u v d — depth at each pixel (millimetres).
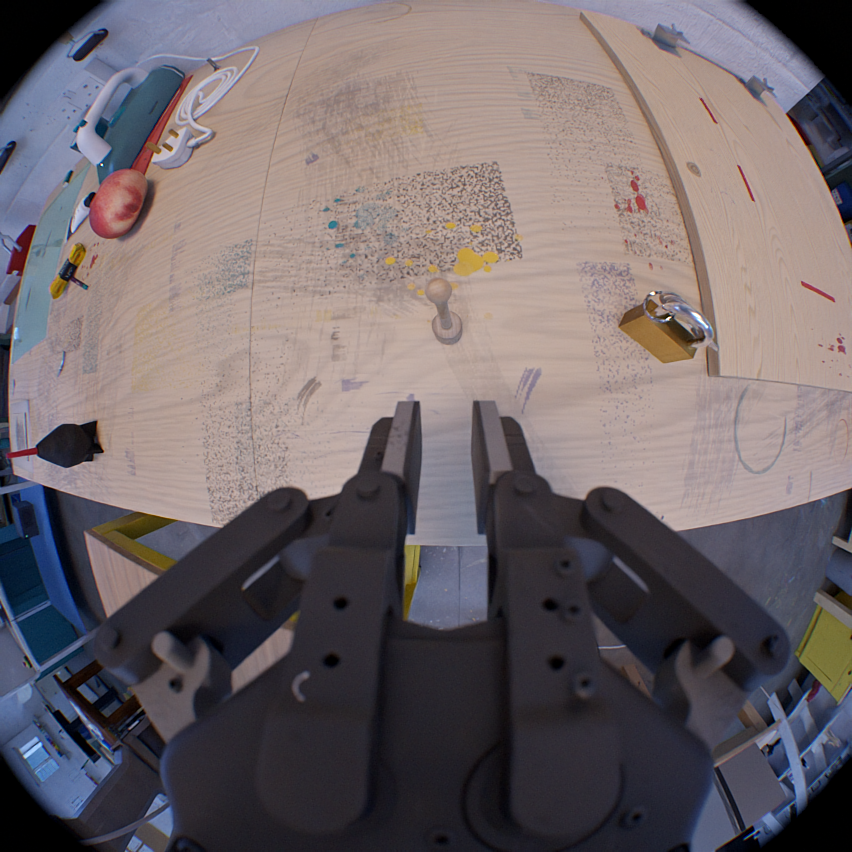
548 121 220
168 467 297
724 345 204
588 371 241
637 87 180
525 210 234
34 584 1426
